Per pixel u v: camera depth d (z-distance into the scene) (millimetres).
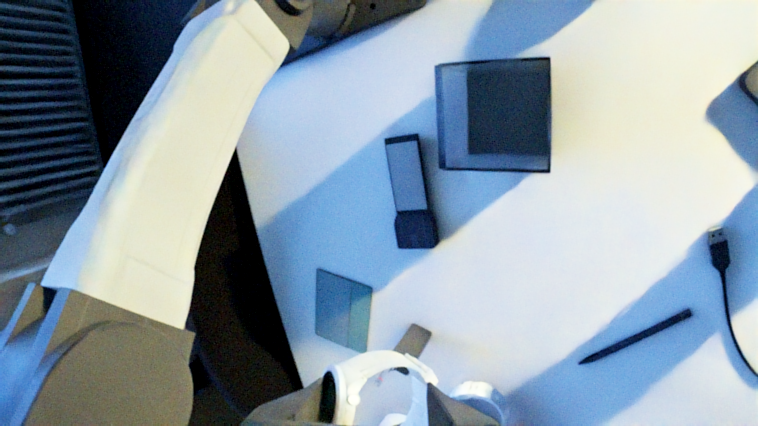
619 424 338
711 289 273
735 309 267
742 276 259
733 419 286
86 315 120
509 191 332
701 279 275
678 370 300
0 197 1359
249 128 442
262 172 451
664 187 273
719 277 268
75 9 1722
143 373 126
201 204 186
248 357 513
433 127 347
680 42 241
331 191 414
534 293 345
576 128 294
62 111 1695
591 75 278
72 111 1744
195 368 2135
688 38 238
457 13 309
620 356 322
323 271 445
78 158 1670
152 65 1590
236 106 213
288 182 437
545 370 360
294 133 415
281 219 457
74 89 1655
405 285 405
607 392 336
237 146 459
